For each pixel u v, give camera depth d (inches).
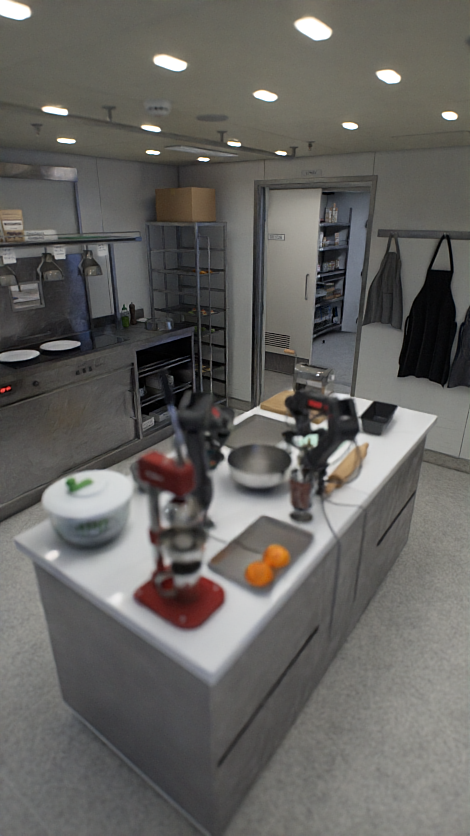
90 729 69.22
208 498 57.95
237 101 71.08
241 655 47.35
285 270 207.60
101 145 116.09
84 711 65.66
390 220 129.16
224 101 71.10
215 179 157.59
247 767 56.51
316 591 61.65
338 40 45.93
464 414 133.93
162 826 58.07
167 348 164.21
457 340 128.78
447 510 121.30
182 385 159.07
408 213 125.90
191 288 171.36
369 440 82.81
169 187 163.93
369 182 130.15
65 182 132.71
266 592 49.38
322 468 64.24
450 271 123.54
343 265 294.07
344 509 63.37
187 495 43.89
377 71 55.80
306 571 53.39
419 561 103.37
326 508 63.58
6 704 72.68
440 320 128.03
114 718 59.96
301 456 71.60
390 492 81.32
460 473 138.75
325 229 290.76
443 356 130.89
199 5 38.30
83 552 55.15
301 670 64.55
